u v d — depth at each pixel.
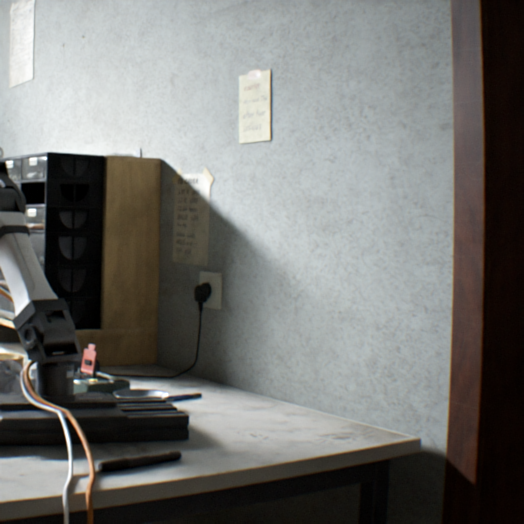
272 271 1.795
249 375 1.840
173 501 1.213
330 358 1.624
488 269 1.317
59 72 2.774
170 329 2.126
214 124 2.009
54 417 1.324
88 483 1.114
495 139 1.337
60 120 2.748
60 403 1.389
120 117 2.406
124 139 2.379
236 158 1.928
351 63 1.620
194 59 2.096
